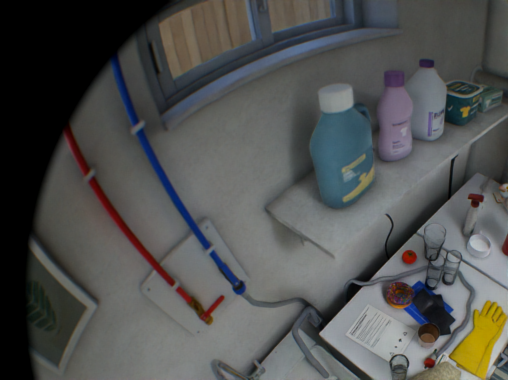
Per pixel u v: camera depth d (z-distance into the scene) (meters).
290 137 0.613
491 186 1.415
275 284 0.894
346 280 1.279
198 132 0.403
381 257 1.440
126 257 0.394
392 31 0.562
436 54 0.791
